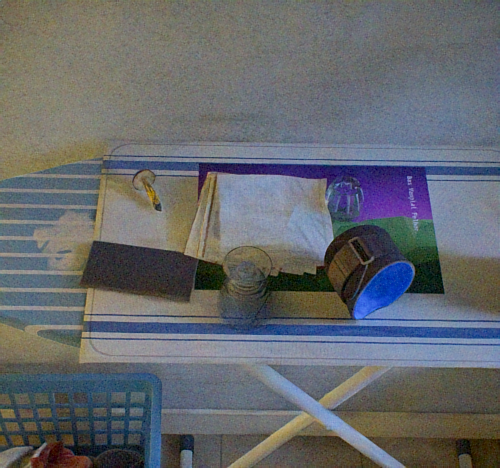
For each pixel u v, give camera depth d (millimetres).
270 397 2139
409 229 1436
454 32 1389
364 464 2204
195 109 1499
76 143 1554
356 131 1534
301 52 1416
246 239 1394
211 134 1539
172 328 1319
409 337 1319
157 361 1285
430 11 1362
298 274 1375
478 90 1471
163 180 1484
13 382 2002
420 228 1437
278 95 1477
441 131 1534
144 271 1365
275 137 1543
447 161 1522
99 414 2170
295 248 1390
